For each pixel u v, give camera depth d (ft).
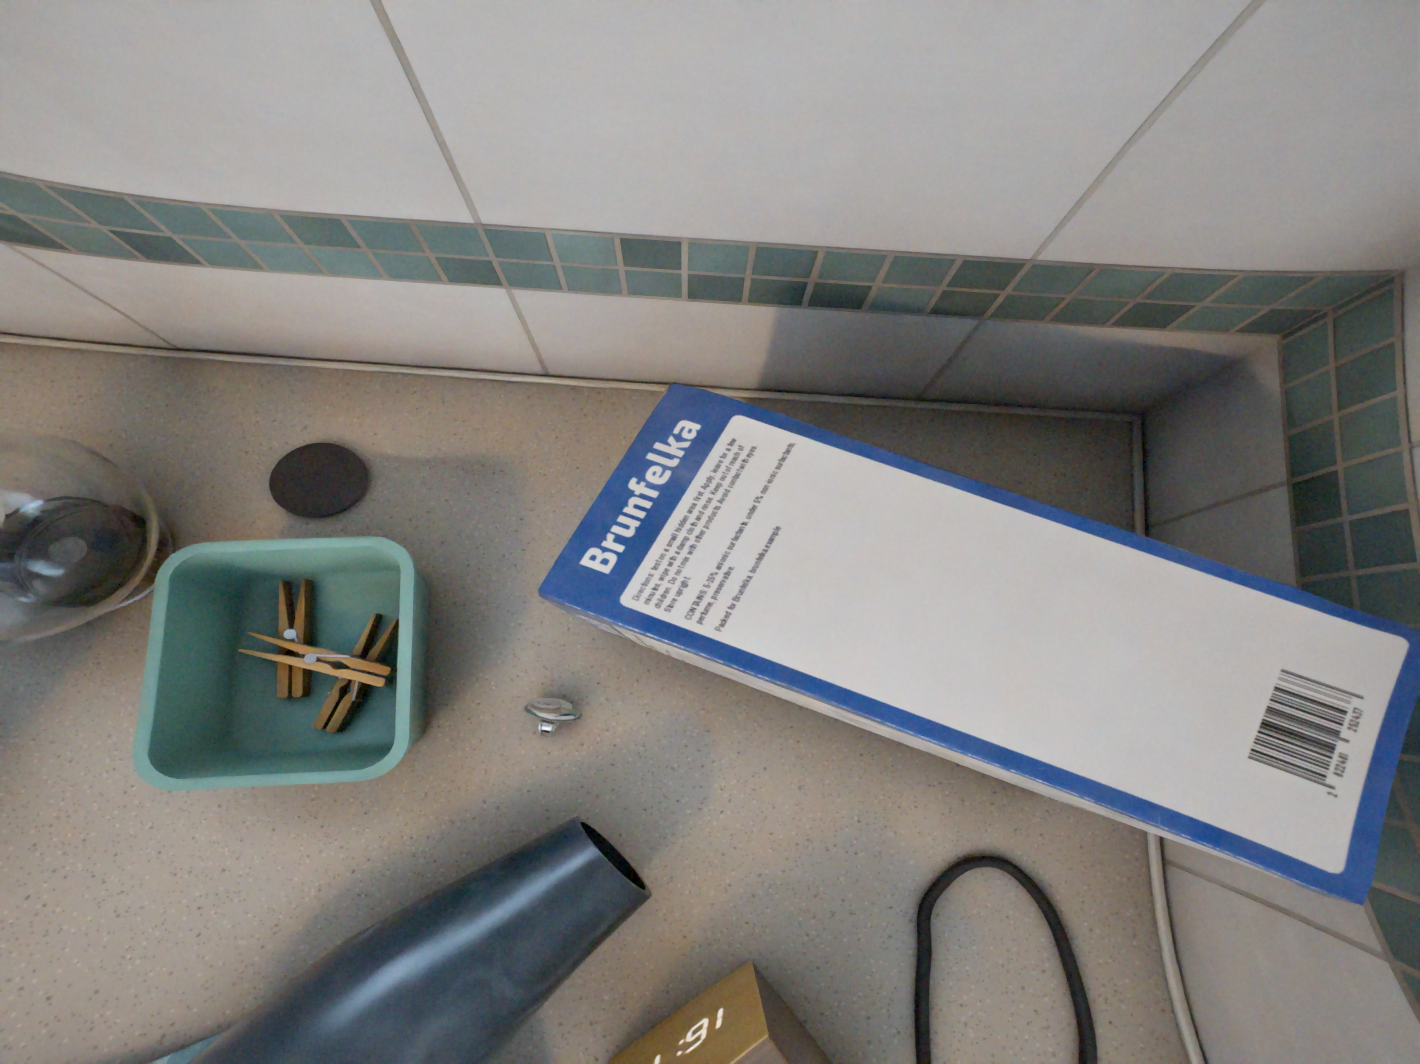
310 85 0.813
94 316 1.426
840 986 1.278
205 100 0.854
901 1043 1.261
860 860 1.326
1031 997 1.279
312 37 0.758
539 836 1.217
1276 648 0.810
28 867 1.319
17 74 0.876
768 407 1.536
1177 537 1.374
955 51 0.712
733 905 1.307
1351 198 0.894
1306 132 0.803
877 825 1.341
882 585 0.821
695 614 0.812
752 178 0.901
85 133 0.937
